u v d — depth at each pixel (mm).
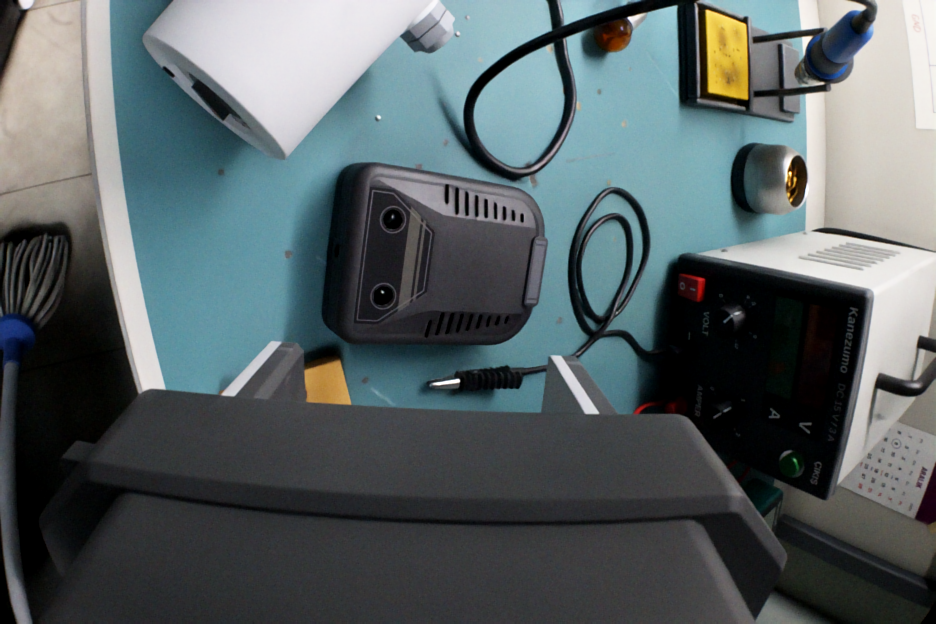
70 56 801
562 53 307
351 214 240
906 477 474
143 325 228
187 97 217
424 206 251
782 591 680
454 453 77
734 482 74
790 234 465
